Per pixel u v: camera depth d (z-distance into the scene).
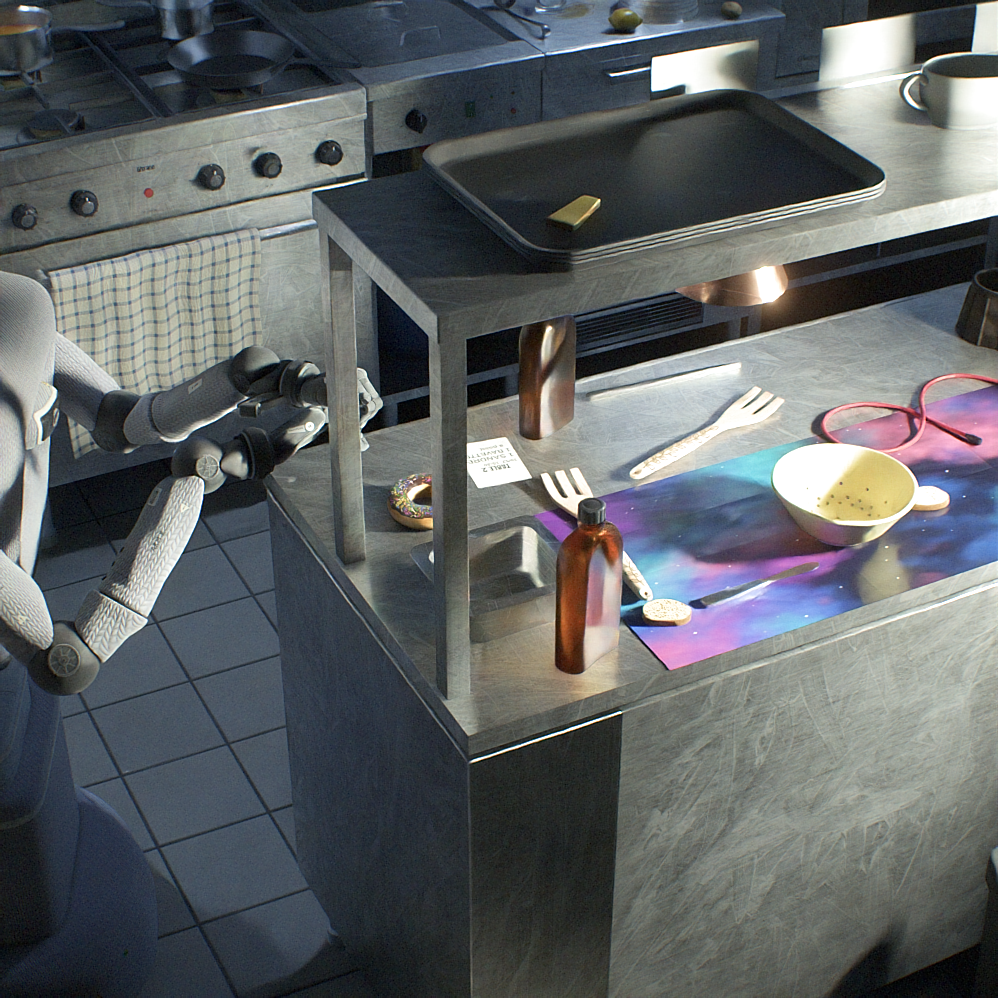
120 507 4.189
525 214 2.110
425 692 2.273
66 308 3.679
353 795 2.666
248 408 2.546
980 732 2.634
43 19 3.984
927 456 2.664
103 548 4.060
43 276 3.660
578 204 2.113
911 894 2.761
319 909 3.189
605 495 2.582
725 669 2.320
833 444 2.550
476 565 2.408
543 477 2.594
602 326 4.494
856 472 2.546
